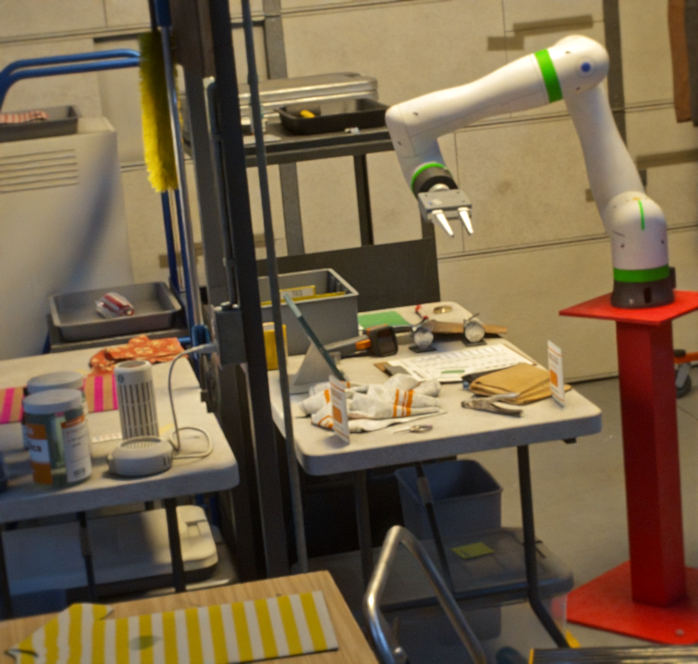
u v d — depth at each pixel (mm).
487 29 6310
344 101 5159
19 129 5022
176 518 3598
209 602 2349
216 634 2227
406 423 3614
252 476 4793
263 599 2333
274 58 6185
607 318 4250
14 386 4243
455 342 4260
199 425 3747
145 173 6179
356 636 2190
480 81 4212
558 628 3798
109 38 6102
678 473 4441
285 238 6322
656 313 4222
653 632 4310
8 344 5096
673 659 2631
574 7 6358
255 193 6269
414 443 3493
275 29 6164
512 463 5775
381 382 3955
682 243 6614
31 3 5991
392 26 6244
